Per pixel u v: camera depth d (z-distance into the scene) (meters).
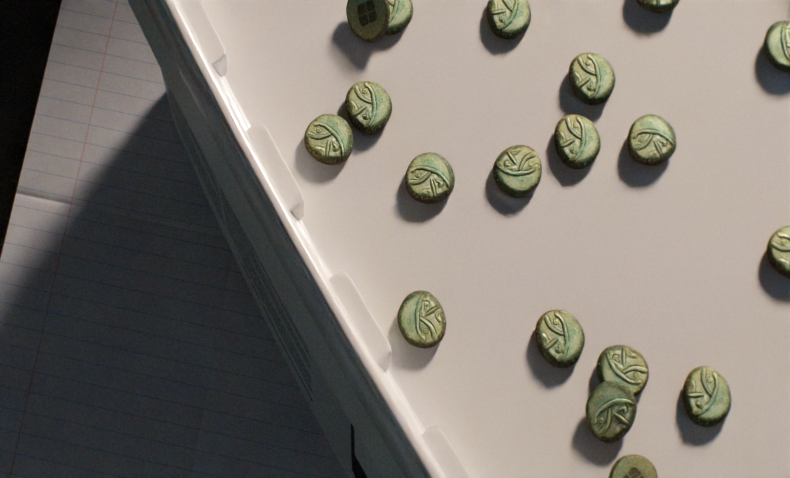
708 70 0.552
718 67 0.553
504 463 0.507
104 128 0.754
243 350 0.718
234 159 0.524
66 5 0.775
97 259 0.732
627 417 0.506
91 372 0.714
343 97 0.549
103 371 0.715
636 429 0.510
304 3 0.560
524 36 0.556
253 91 0.549
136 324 0.722
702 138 0.544
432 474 0.487
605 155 0.542
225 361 0.716
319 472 0.700
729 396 0.511
